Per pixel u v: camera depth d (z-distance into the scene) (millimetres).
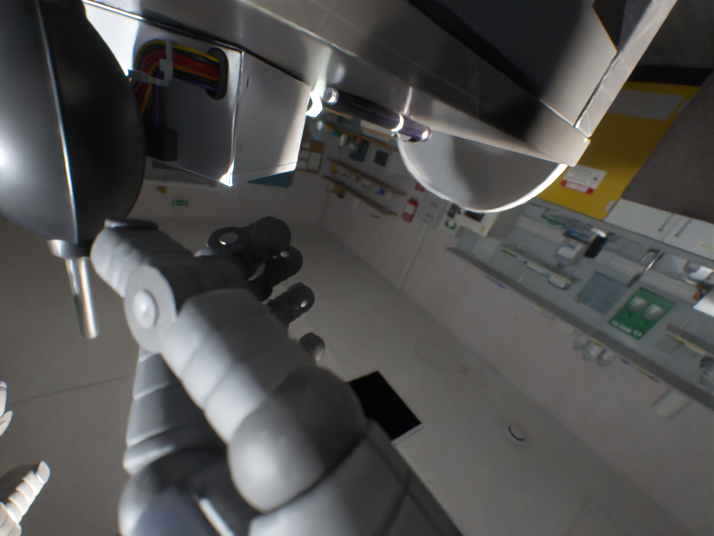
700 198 788
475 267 2883
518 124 138
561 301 2543
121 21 135
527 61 123
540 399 2736
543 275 2639
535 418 2633
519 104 130
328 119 4434
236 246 93
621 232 1747
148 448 52
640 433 2206
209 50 131
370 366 2623
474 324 3207
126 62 143
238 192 4359
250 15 70
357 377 2419
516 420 2546
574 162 196
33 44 85
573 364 2512
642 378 2176
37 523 1246
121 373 1923
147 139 143
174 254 61
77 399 1712
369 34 79
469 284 3221
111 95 101
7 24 82
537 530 1793
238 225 4475
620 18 155
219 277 58
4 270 2408
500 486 1975
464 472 1990
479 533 1688
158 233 68
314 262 4104
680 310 1998
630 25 152
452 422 2333
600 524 1936
